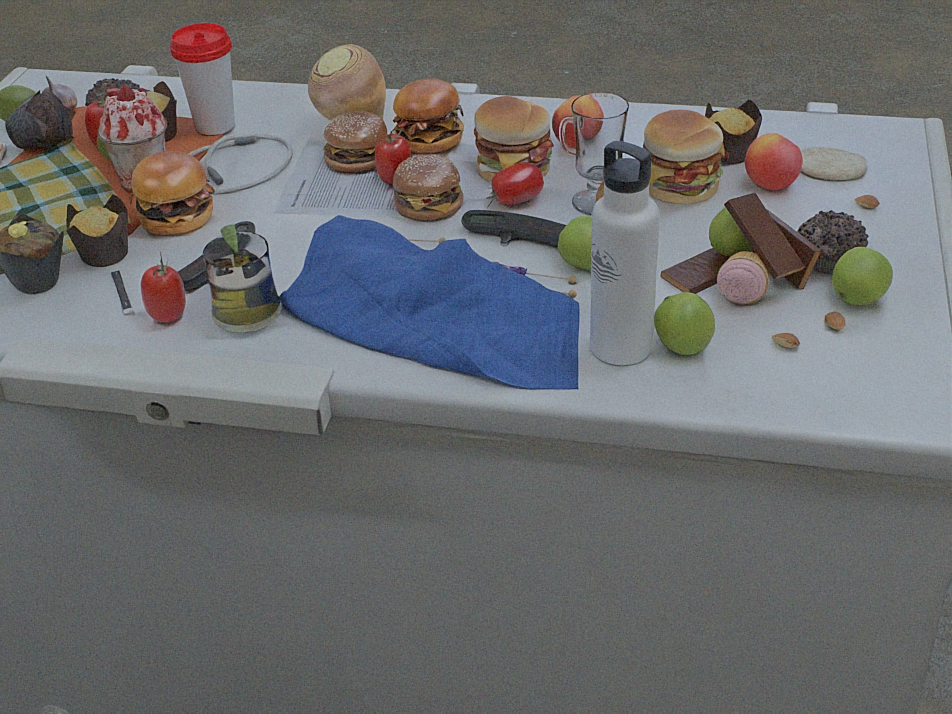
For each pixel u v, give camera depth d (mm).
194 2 4700
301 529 1680
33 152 1971
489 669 1773
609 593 1633
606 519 1557
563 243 1634
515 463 1532
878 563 1509
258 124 2020
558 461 1516
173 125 1975
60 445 1679
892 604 1543
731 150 1839
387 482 1596
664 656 1683
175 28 4522
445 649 1767
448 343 1514
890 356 1496
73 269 1715
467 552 1642
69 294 1669
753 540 1528
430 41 4345
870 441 1387
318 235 1715
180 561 1771
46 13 4678
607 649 1698
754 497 1487
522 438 1501
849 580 1534
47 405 1560
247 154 1945
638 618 1650
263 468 1626
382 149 1809
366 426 1538
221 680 1917
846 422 1408
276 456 1609
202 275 1657
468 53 4257
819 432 1398
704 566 1570
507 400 1463
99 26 4564
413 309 1586
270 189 1859
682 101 3923
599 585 1628
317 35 4423
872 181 1805
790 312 1571
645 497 1522
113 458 1673
